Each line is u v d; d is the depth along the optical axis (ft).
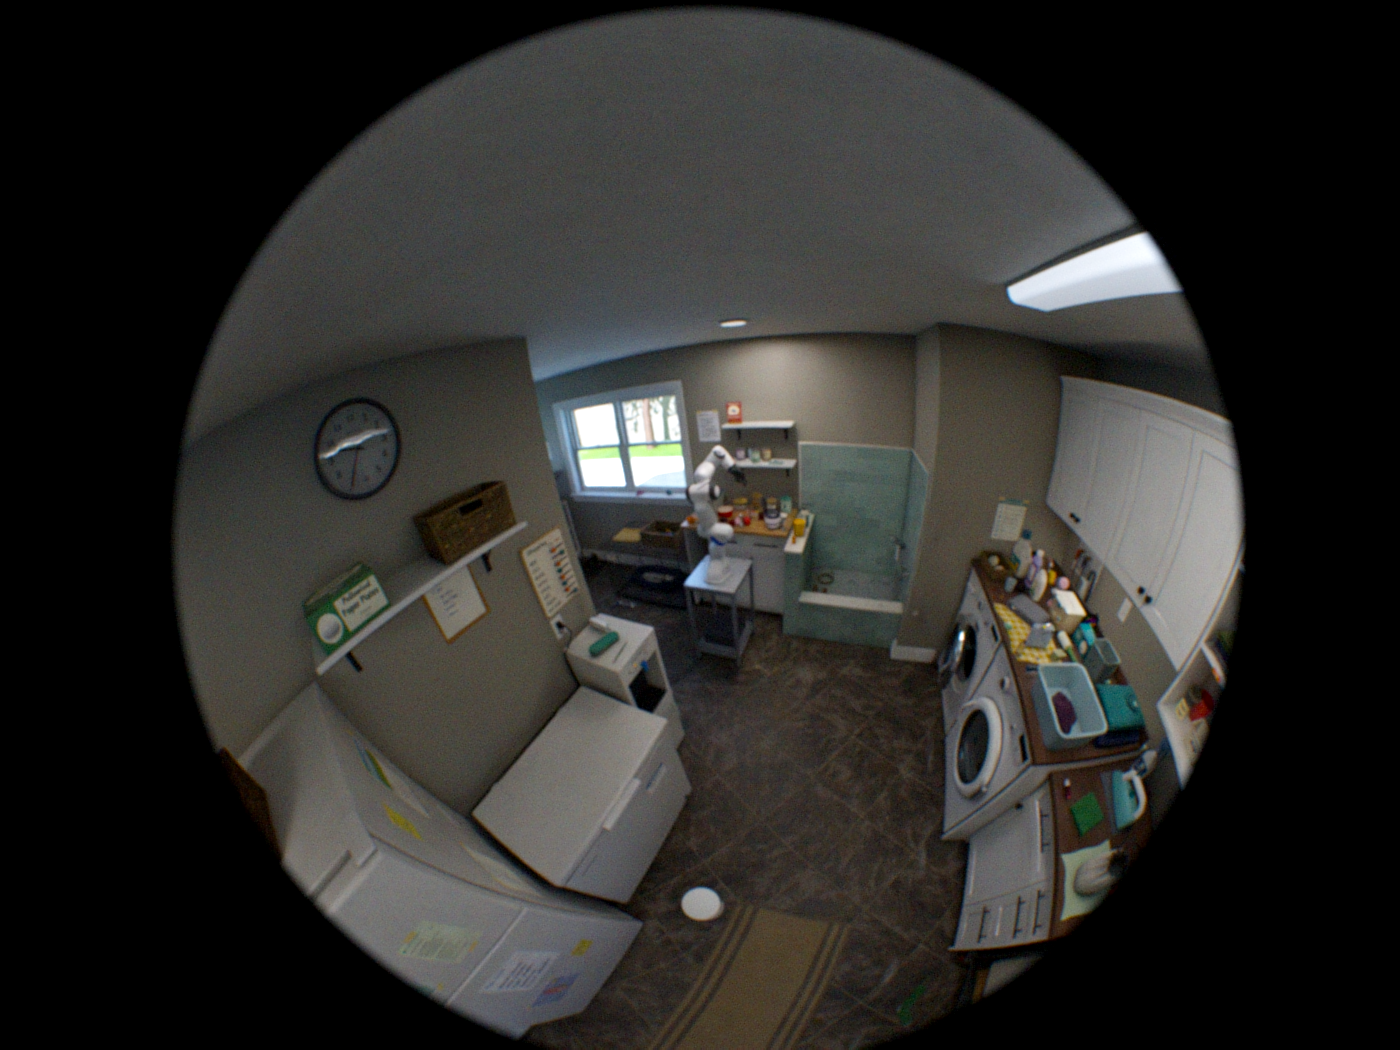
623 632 5.192
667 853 4.405
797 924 2.906
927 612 6.991
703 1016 1.392
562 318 3.255
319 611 1.376
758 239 1.765
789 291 3.322
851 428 8.277
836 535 9.850
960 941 1.447
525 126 0.384
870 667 7.832
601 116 0.446
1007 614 4.319
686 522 9.947
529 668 4.408
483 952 0.775
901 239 1.484
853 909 2.934
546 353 5.481
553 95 0.285
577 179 0.804
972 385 4.564
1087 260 0.586
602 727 4.249
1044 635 3.375
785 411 8.797
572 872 2.406
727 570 7.954
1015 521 5.188
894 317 4.556
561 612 5.013
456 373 2.924
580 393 11.101
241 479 0.868
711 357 8.834
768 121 0.541
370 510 2.270
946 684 5.335
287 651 1.327
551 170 0.686
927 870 3.135
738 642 8.122
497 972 0.737
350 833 0.580
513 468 3.963
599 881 2.834
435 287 1.299
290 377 1.020
